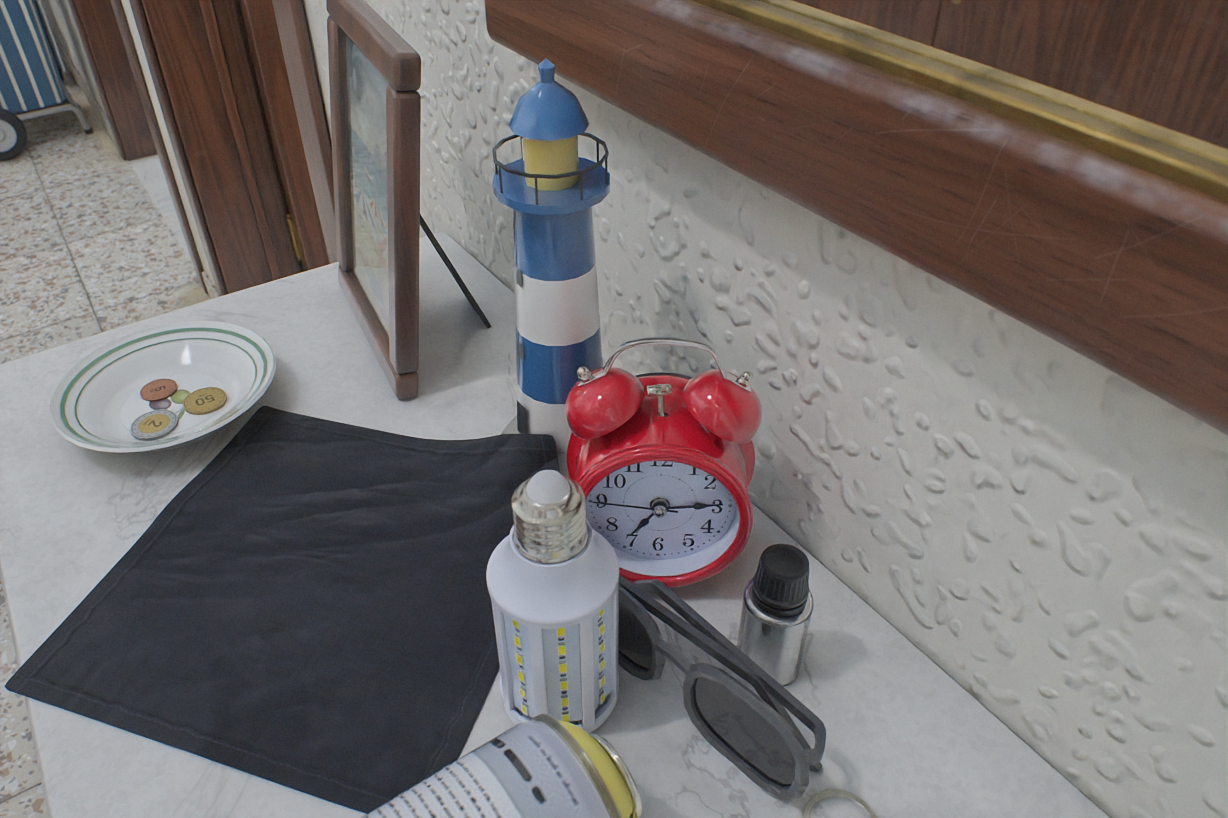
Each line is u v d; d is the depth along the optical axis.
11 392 0.553
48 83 2.778
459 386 0.556
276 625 0.415
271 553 0.448
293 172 1.794
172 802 0.350
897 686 0.390
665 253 0.469
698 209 0.432
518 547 0.323
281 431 0.521
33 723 0.378
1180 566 0.287
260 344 0.554
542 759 0.293
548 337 0.423
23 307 2.117
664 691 0.388
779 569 0.355
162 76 1.625
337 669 0.396
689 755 0.365
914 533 0.386
